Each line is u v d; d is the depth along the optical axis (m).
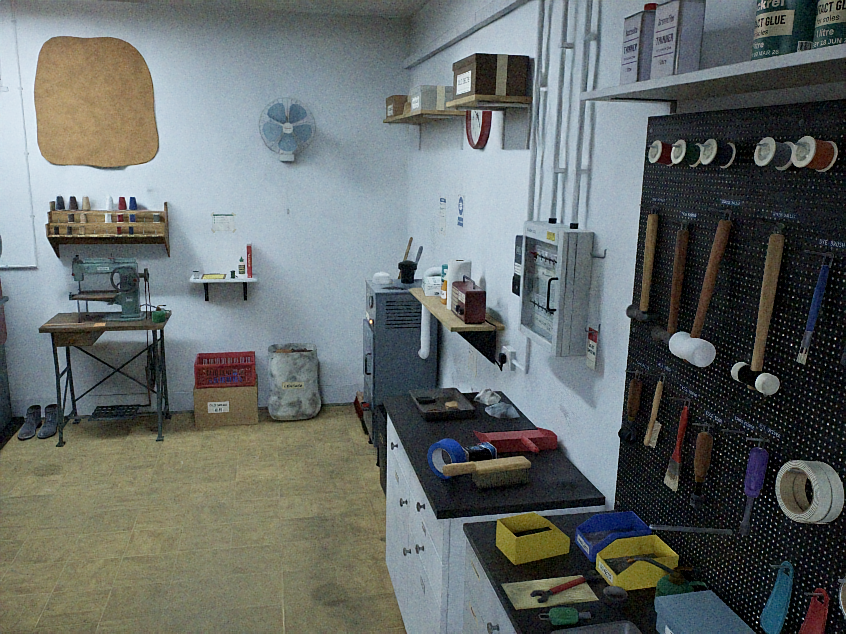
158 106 4.687
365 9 4.605
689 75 1.319
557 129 2.385
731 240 1.511
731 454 1.528
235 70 4.734
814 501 1.220
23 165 4.600
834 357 1.241
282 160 4.872
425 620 2.342
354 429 4.892
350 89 4.909
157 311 4.532
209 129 4.781
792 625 1.358
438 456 2.284
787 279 1.350
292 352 5.076
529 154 2.744
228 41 4.687
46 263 4.756
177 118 4.726
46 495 3.868
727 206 1.524
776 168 1.355
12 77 4.480
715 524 1.590
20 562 3.237
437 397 2.982
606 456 2.170
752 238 1.445
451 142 3.893
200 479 4.098
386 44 4.892
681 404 1.711
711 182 1.574
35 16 4.433
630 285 2.001
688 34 1.487
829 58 0.990
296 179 4.966
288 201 4.987
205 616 2.891
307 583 3.129
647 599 1.648
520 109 2.828
